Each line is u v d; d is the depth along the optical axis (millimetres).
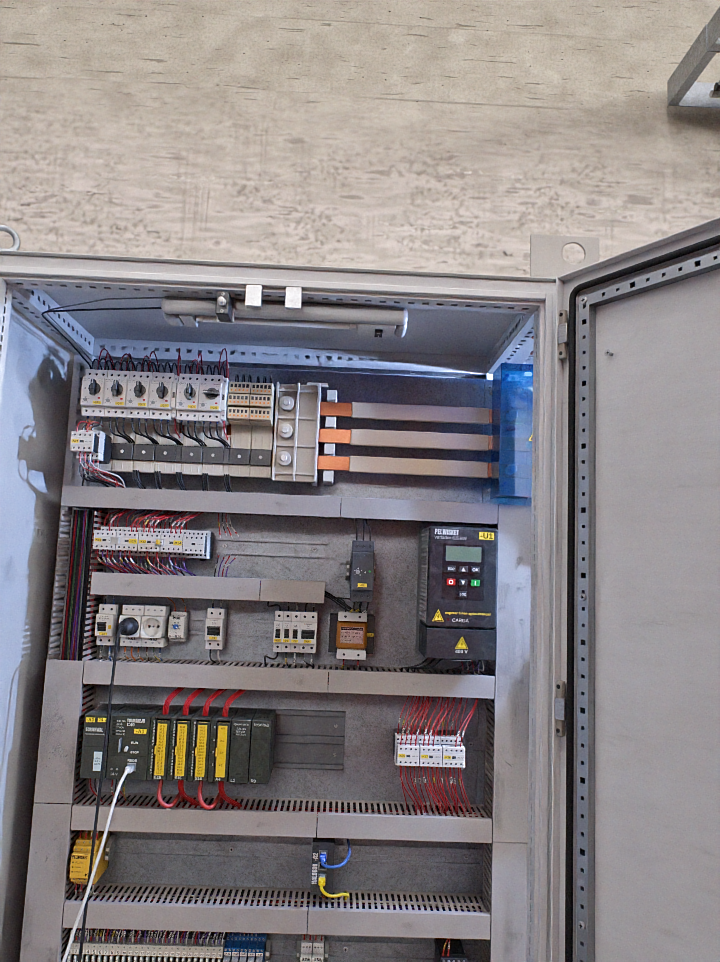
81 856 1396
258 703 1543
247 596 1471
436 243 1844
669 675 973
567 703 1081
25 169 1836
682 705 954
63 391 1615
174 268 1208
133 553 1494
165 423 1505
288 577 1576
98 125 1855
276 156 1859
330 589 1576
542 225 1858
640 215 1869
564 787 1090
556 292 1180
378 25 1911
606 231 1861
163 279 1193
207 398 1447
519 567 1494
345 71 1893
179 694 1541
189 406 1445
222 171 1850
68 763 1422
